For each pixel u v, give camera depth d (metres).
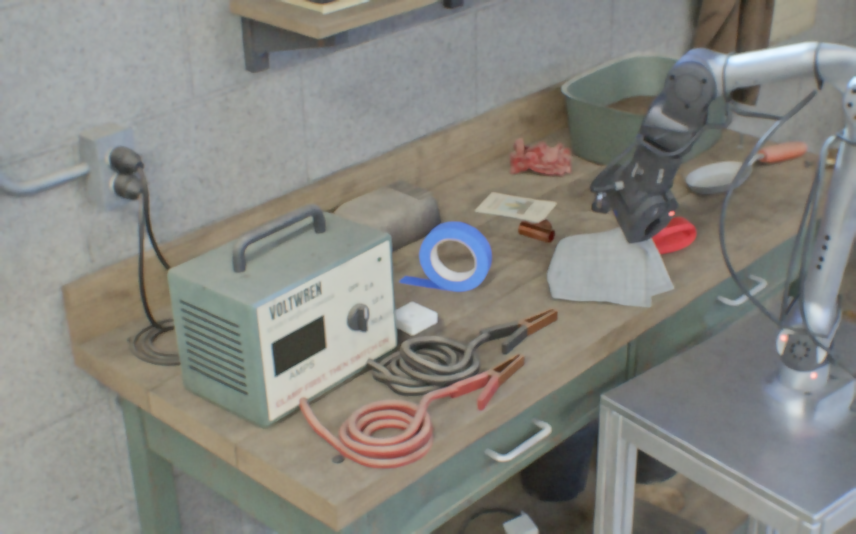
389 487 1.575
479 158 2.365
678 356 1.920
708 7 2.755
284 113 2.032
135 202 1.873
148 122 1.846
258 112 1.991
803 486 1.643
